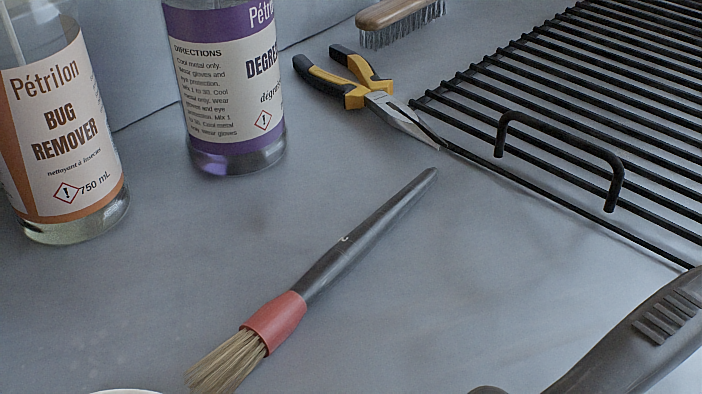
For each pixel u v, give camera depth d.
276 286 0.397
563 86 0.548
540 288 0.391
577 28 0.663
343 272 0.389
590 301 0.382
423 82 0.583
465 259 0.412
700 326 0.300
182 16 0.401
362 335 0.367
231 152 0.465
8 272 0.410
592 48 0.602
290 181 0.477
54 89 0.363
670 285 0.322
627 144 0.482
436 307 0.382
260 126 0.461
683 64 0.602
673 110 0.541
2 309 0.386
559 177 0.474
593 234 0.427
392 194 0.463
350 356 0.356
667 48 0.627
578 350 0.355
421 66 0.606
